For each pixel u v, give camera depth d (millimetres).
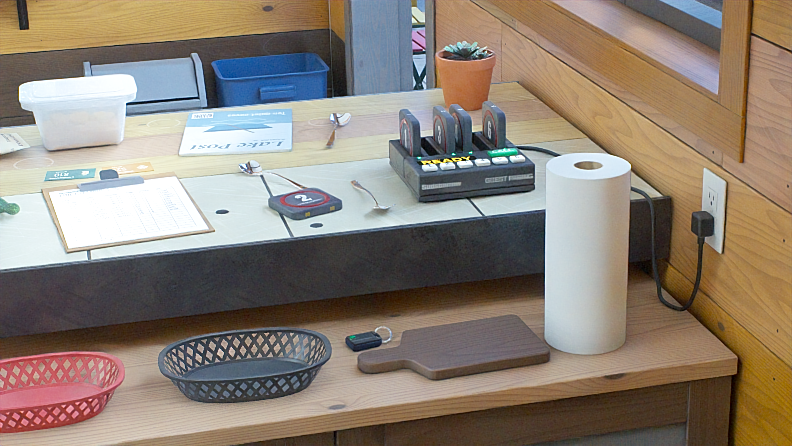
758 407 2132
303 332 2173
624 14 2673
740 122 2074
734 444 2227
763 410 2117
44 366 2188
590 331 2161
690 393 2169
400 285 2284
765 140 2022
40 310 2155
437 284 2299
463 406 2070
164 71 4802
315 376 2091
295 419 2013
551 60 2865
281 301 2244
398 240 2257
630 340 2218
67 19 4905
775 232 2022
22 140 2692
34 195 2447
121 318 2190
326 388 2094
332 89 5219
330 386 2099
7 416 1968
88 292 2164
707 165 2215
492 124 2481
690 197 2288
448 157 2419
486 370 2126
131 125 2831
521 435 2122
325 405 2044
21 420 1977
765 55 1995
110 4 4923
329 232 2242
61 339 2278
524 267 2326
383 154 2610
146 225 2280
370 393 2075
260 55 5107
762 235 2062
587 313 2151
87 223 2296
